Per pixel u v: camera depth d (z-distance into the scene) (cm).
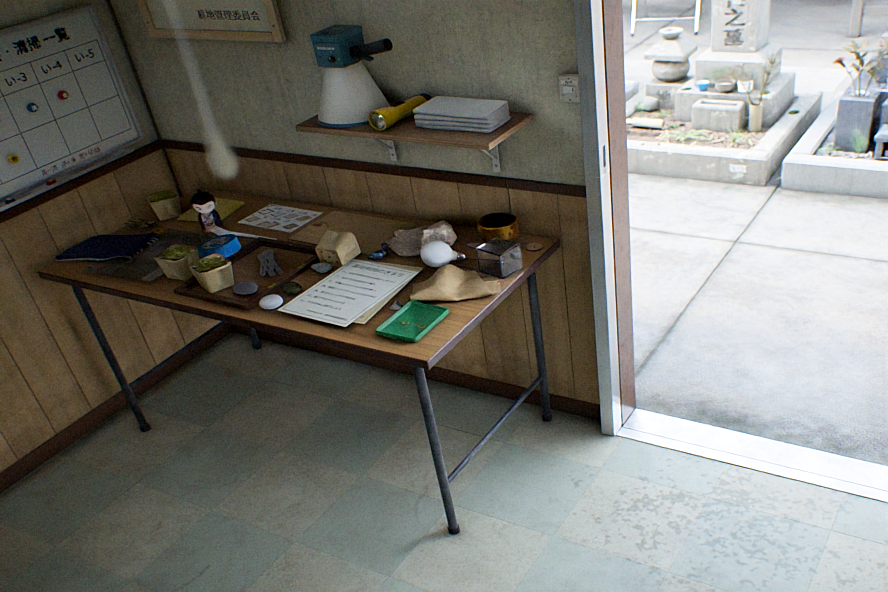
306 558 242.8
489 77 224.7
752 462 255.3
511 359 282.9
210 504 265.9
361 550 243.1
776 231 373.1
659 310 330.5
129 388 290.7
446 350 205.4
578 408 280.6
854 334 304.0
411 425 287.8
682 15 689.3
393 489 262.7
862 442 257.9
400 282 230.2
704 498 245.7
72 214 280.7
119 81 281.7
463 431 282.3
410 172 255.6
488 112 212.3
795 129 437.7
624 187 233.0
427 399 215.2
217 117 282.4
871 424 264.1
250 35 251.0
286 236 264.6
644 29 666.7
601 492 252.1
